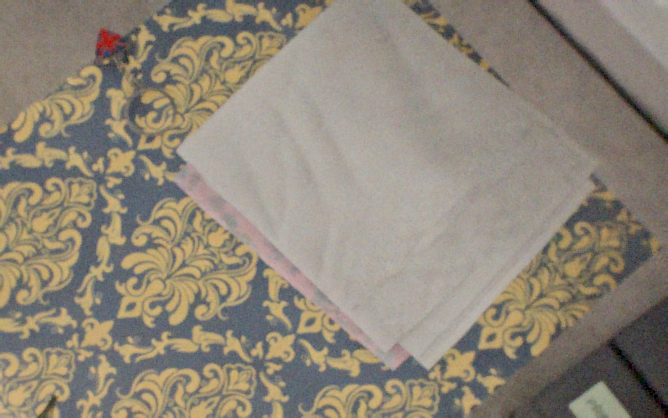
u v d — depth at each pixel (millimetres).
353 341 797
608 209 816
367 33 833
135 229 815
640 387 724
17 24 851
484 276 802
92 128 832
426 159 812
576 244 811
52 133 832
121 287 806
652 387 726
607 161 825
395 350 792
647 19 294
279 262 802
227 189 805
